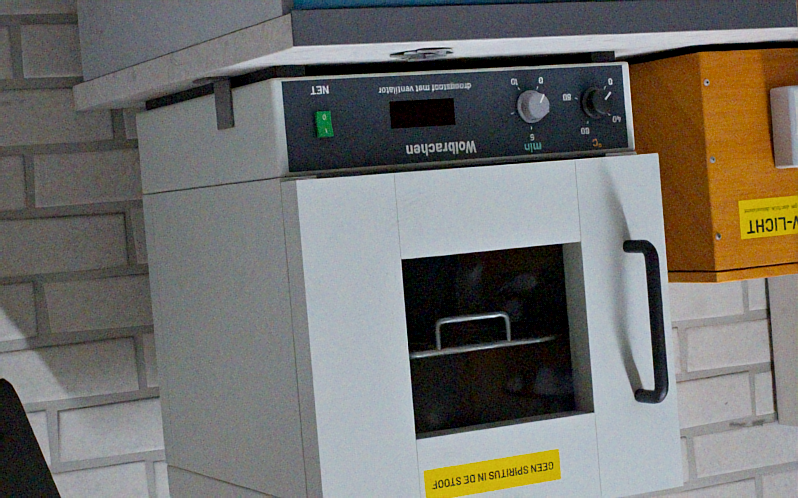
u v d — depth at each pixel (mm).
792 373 2470
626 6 1623
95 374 2071
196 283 1855
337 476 1614
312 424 1613
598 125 1787
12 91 2029
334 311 1613
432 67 1831
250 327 1729
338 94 1657
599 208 1742
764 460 2510
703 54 1815
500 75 1736
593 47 1741
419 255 1653
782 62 1861
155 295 1978
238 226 1733
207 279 1824
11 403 70
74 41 2061
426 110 1698
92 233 2070
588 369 1742
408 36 1523
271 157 1643
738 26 1680
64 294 2056
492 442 1687
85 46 2001
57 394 2050
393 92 1683
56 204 2053
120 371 2084
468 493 1674
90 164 2070
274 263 1659
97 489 2072
